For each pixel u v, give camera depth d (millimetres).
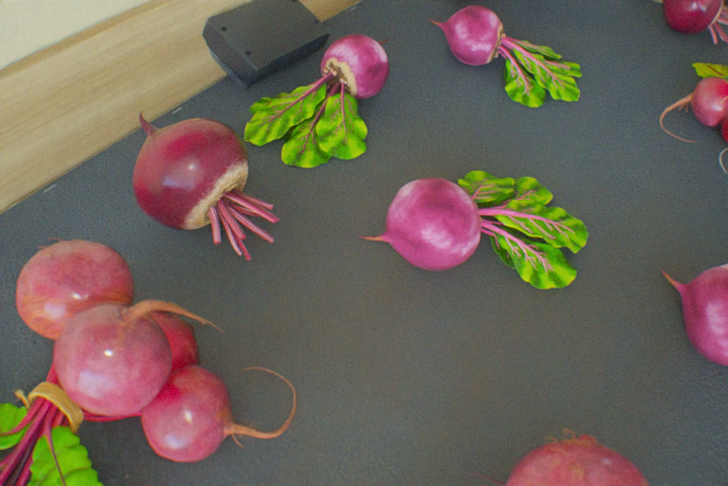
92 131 490
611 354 335
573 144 509
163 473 271
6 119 415
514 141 512
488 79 596
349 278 386
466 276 388
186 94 572
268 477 274
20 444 236
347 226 423
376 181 466
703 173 477
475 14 582
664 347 337
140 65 511
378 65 526
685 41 684
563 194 456
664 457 278
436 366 331
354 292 376
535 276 381
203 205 376
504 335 349
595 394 313
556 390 316
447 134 518
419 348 342
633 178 472
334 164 482
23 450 236
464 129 525
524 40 668
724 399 303
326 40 613
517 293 376
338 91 539
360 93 534
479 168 481
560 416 303
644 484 196
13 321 341
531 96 561
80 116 474
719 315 300
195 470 274
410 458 284
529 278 378
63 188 447
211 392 270
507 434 295
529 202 434
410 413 306
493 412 306
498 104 559
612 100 569
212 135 382
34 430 242
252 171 472
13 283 366
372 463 282
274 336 346
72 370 224
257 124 508
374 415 305
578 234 410
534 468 203
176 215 372
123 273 288
